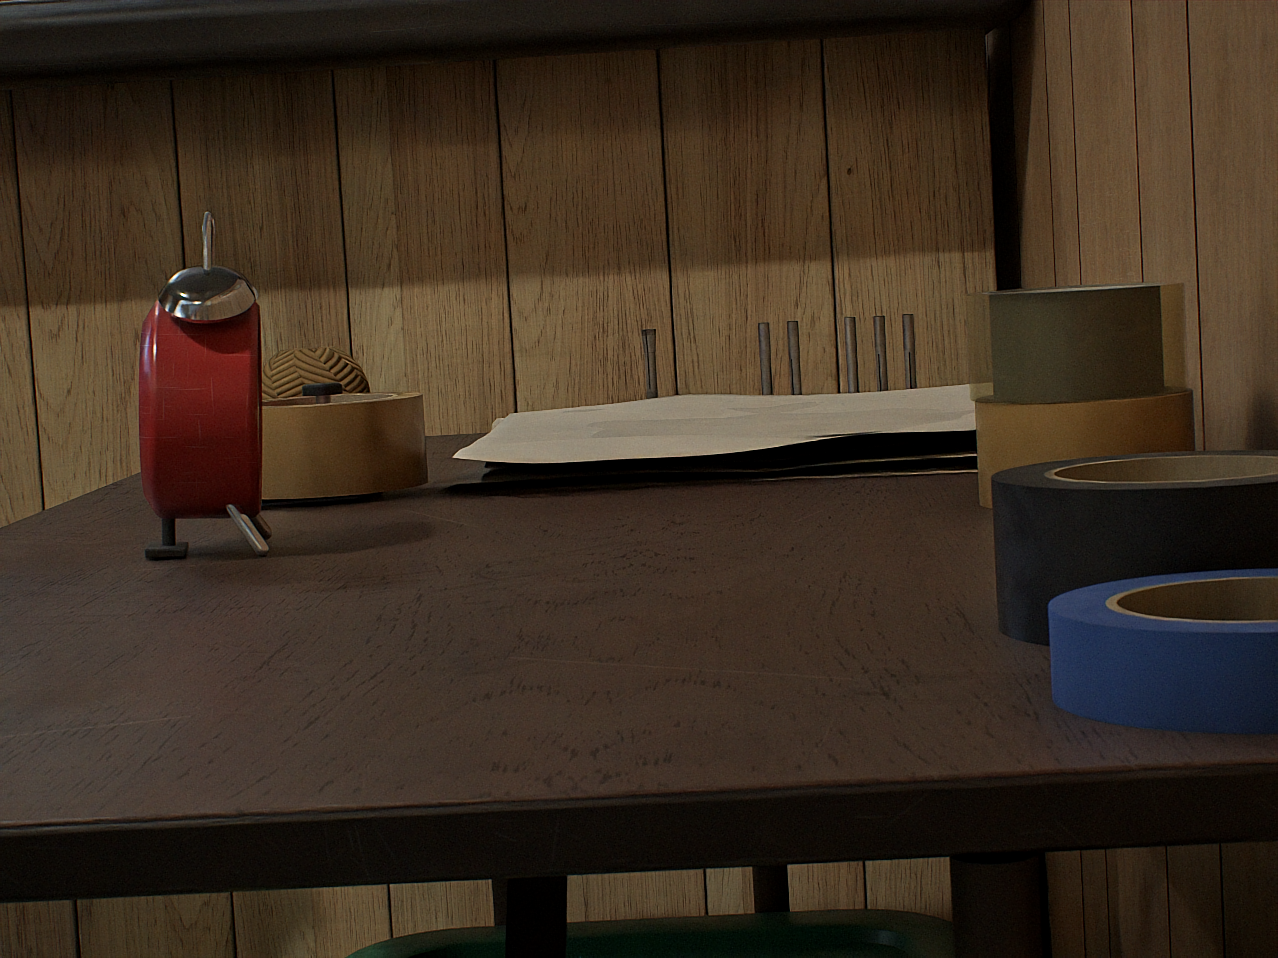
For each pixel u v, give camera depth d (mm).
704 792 600
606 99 2121
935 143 2115
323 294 2145
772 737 654
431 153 2131
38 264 2152
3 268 2153
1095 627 647
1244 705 623
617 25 1933
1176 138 1360
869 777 599
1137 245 1510
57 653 874
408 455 1364
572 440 1385
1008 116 2154
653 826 599
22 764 678
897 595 893
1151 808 594
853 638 805
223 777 644
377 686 768
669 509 1224
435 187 2133
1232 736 621
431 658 815
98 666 839
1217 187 1253
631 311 2137
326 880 603
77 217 2147
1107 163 1610
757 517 1166
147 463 1108
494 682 762
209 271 1115
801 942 1657
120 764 670
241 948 2199
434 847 601
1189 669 628
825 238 2125
